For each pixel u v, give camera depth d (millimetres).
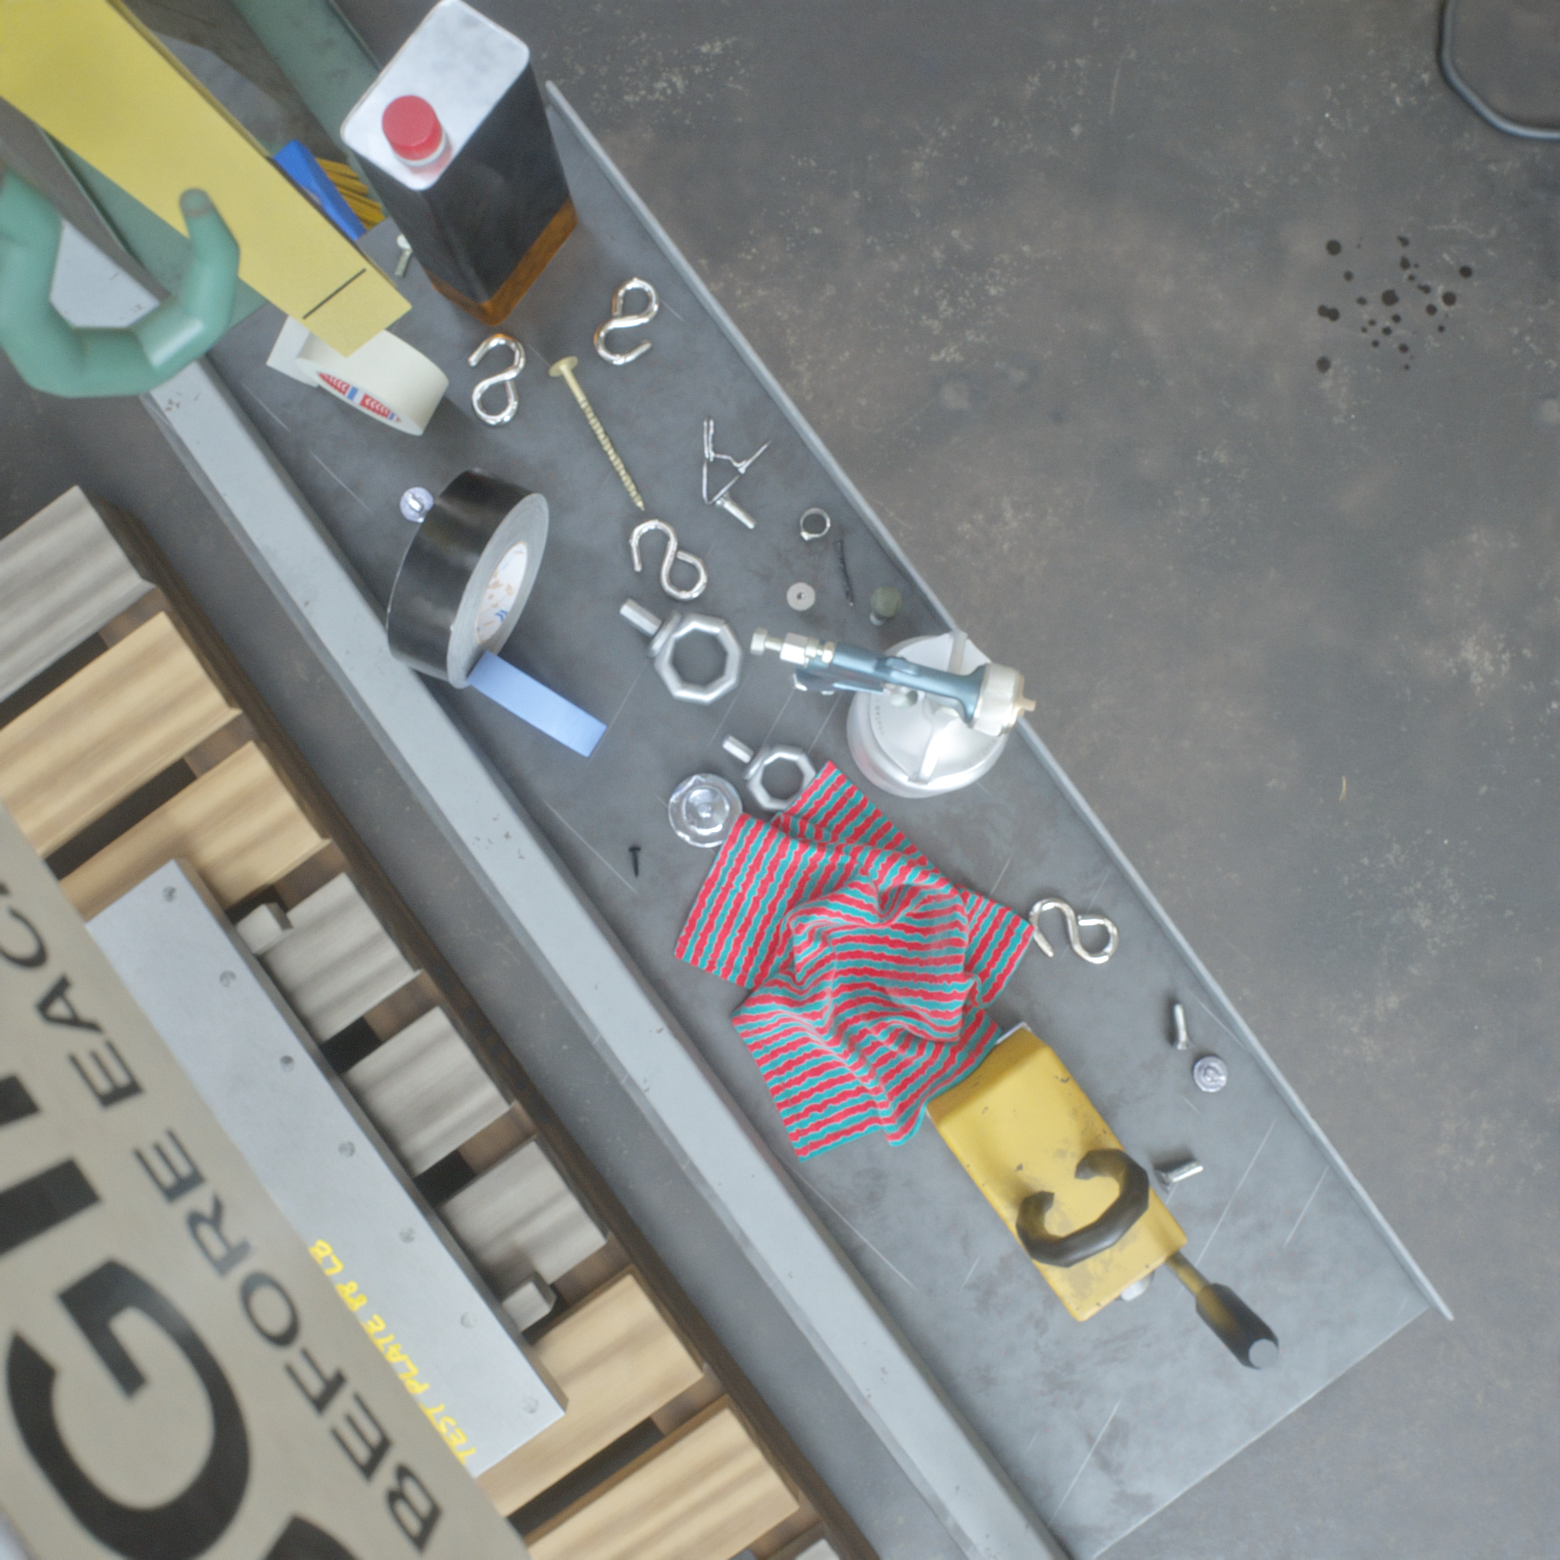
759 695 852
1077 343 1492
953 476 1485
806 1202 829
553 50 1502
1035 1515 823
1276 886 1469
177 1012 1252
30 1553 141
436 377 801
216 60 1214
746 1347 1447
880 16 1506
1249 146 1502
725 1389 1348
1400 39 1508
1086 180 1499
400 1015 1360
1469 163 1503
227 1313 205
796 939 807
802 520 857
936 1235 840
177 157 484
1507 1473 1445
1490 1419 1447
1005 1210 757
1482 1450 1446
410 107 653
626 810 849
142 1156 212
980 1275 839
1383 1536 1442
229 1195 228
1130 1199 670
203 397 808
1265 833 1471
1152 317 1493
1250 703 1477
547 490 857
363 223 1370
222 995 1253
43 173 1494
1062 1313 838
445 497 726
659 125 1499
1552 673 1480
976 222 1497
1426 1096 1461
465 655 769
